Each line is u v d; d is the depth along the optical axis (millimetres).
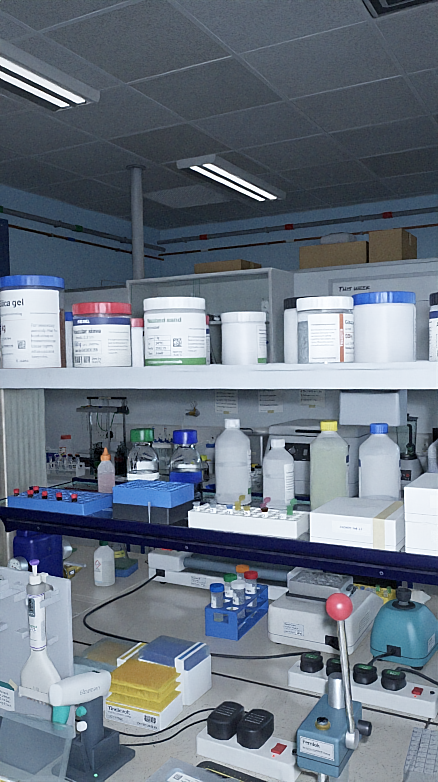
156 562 2005
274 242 6268
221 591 1630
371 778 1068
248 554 1180
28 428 1519
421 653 1426
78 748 1061
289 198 5650
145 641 1609
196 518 1165
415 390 3566
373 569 1074
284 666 1463
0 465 1463
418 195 5640
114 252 6231
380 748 1149
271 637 1564
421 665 1429
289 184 5193
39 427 1550
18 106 3505
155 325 1183
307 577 1617
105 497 1332
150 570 2016
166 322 1175
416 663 1425
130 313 1293
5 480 1462
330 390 3787
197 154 4388
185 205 5809
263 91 3374
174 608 1819
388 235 3701
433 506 956
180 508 1224
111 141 4093
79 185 5090
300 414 3879
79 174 4783
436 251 5633
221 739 1127
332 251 3877
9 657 1243
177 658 1313
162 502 1200
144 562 2240
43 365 1330
